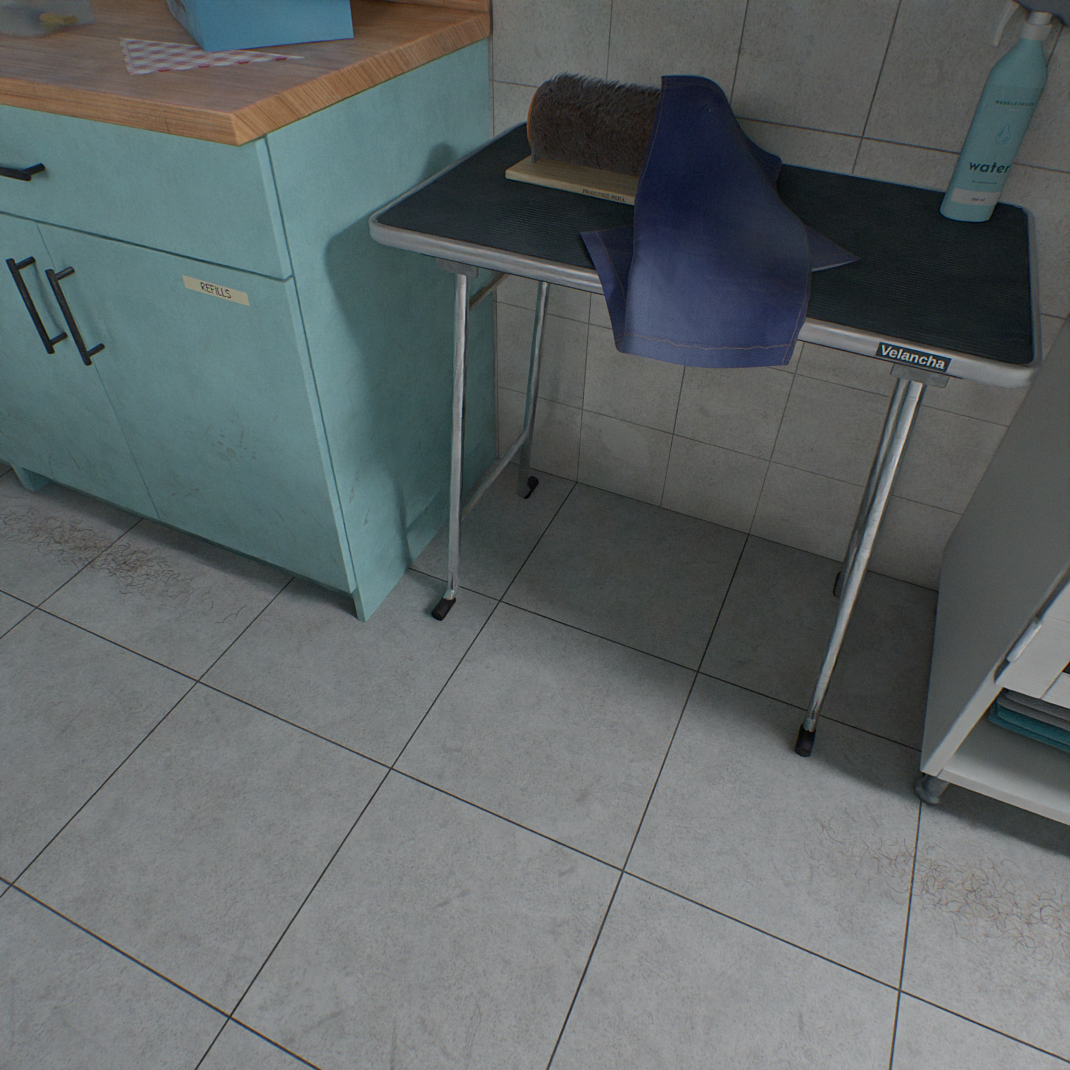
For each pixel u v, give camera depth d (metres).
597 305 1.478
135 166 0.962
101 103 0.877
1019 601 0.959
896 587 1.576
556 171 1.064
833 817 1.219
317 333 1.076
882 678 1.414
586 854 1.170
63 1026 0.987
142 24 1.118
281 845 1.168
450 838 1.183
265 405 1.157
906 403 0.894
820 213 1.016
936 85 1.043
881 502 0.989
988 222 1.009
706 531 1.683
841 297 0.846
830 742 1.316
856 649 1.460
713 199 0.927
